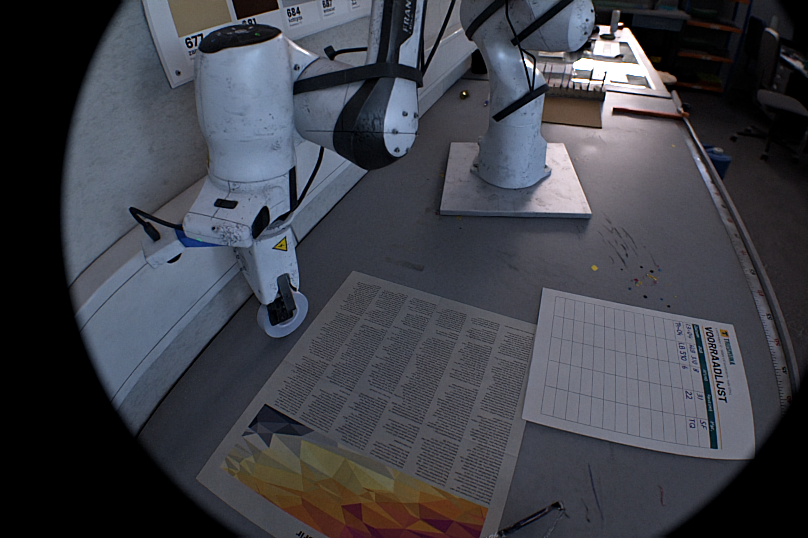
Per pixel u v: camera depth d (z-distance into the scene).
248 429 0.378
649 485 0.319
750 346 0.437
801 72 2.412
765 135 2.693
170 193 0.393
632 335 0.468
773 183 2.316
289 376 0.436
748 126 3.123
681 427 0.363
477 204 0.702
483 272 0.575
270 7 0.473
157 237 0.303
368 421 0.391
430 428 0.384
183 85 0.383
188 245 0.319
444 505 0.320
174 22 0.344
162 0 0.321
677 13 3.312
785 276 1.615
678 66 4.136
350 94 0.311
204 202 0.298
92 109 0.283
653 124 1.029
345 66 0.338
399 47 0.308
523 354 0.456
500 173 0.736
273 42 0.270
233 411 0.396
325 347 0.471
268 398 0.411
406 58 0.320
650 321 0.484
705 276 0.546
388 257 0.610
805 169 2.476
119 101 0.312
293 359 0.456
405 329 0.492
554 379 0.425
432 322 0.500
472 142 0.956
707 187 0.752
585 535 0.289
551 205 0.692
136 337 0.319
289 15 0.512
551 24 0.520
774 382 0.387
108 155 0.312
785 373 0.392
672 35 3.918
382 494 0.329
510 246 0.622
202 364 0.446
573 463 0.347
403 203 0.737
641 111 1.083
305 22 0.549
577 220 0.675
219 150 0.292
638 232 0.641
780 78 2.829
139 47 0.318
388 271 0.583
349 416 0.395
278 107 0.294
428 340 0.477
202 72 0.256
